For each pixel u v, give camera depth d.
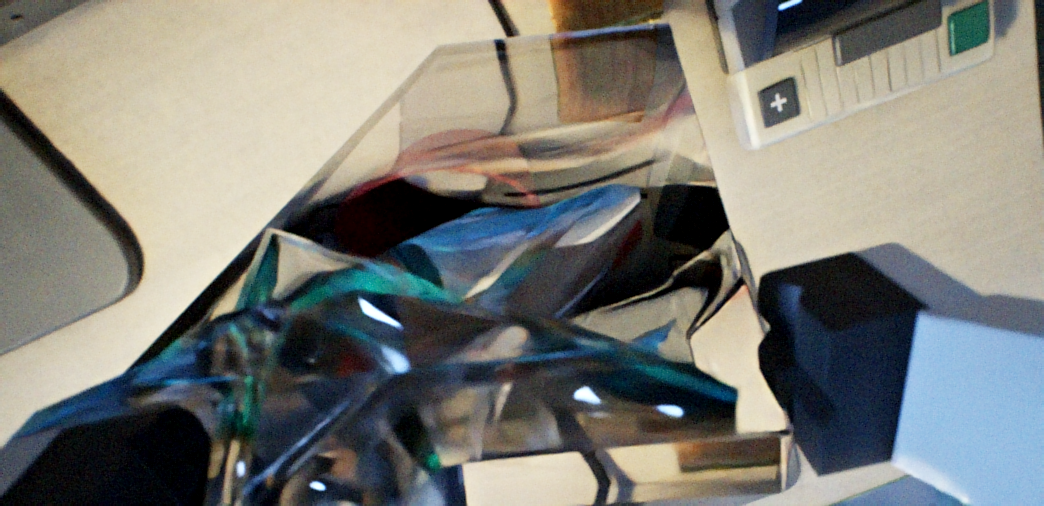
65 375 0.390
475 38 0.328
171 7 0.313
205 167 0.345
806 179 0.373
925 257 0.399
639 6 0.303
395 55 0.329
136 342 0.385
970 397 0.054
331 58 0.327
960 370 0.054
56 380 0.391
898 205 0.383
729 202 0.375
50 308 0.362
